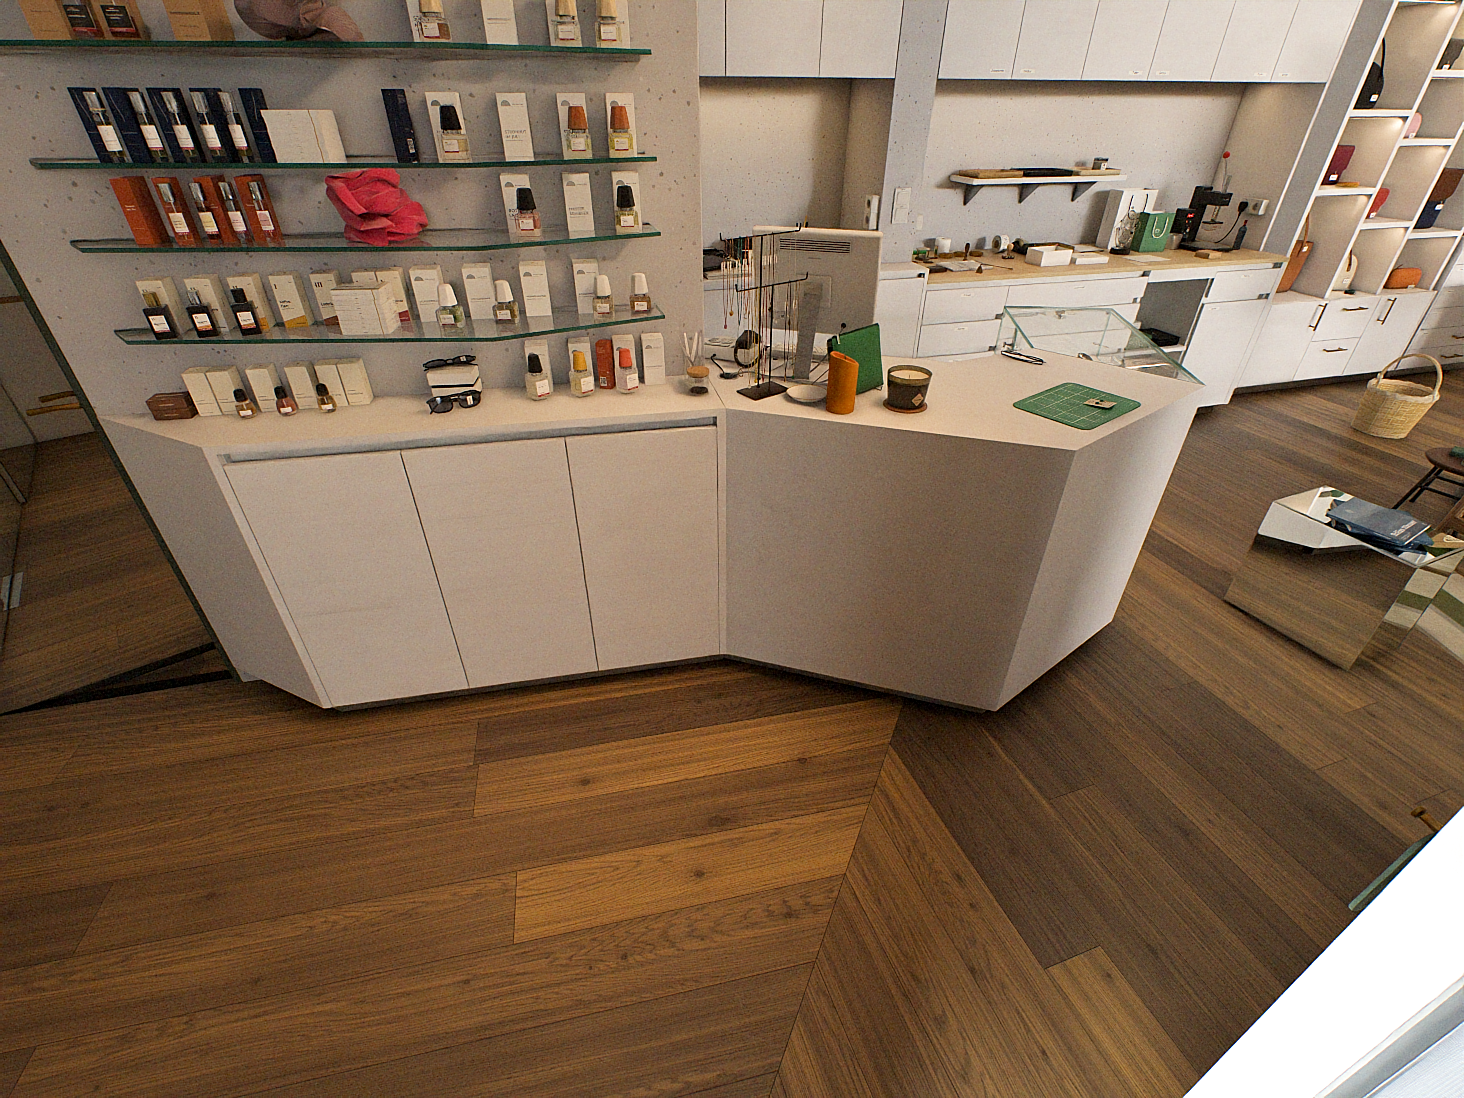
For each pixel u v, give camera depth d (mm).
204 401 1736
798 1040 1412
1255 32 3208
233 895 1667
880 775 1967
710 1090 1341
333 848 1772
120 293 1621
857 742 2068
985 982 1506
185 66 1431
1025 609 1861
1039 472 1649
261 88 1475
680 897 1665
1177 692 2246
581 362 1822
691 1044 1406
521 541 1906
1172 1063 1380
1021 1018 1447
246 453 1673
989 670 2006
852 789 1927
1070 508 1732
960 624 1951
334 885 1688
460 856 1754
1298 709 2184
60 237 1540
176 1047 1399
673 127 1677
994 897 1667
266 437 1645
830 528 1910
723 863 1739
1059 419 1741
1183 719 2148
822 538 1936
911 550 1870
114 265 1589
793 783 1943
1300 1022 507
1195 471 3587
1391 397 3837
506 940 1579
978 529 1777
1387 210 4236
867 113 3187
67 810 1865
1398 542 2132
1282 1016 521
